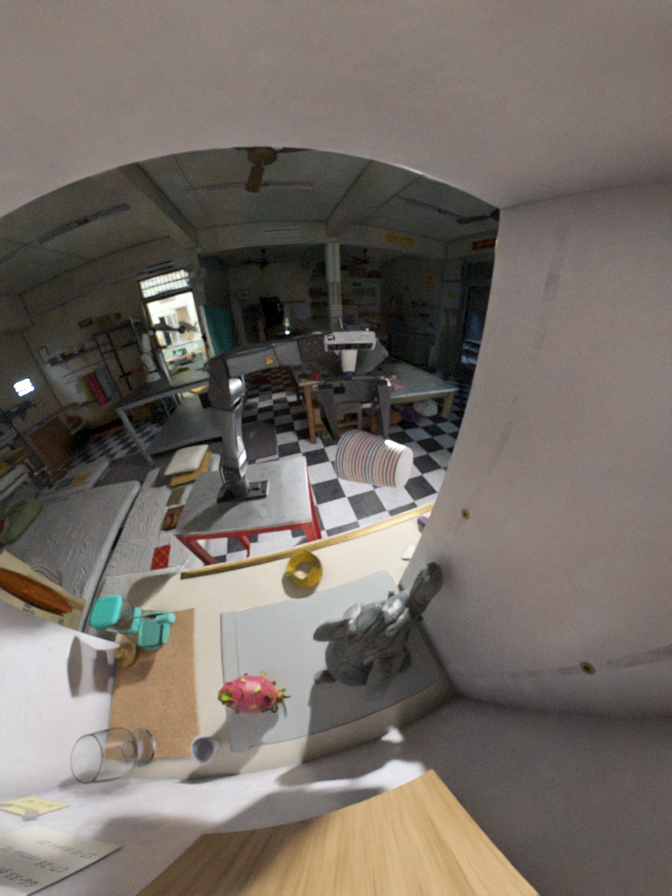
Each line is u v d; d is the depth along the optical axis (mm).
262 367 412
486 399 166
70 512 1340
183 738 184
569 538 109
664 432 51
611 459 79
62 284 1450
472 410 185
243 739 208
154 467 2080
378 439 328
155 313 4171
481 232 2381
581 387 89
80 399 2505
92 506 1438
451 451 2195
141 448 1914
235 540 1401
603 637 76
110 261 1667
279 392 3737
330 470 2007
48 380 2018
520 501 151
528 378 123
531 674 130
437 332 4488
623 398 68
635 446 66
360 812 55
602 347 71
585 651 86
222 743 195
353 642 253
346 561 543
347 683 270
